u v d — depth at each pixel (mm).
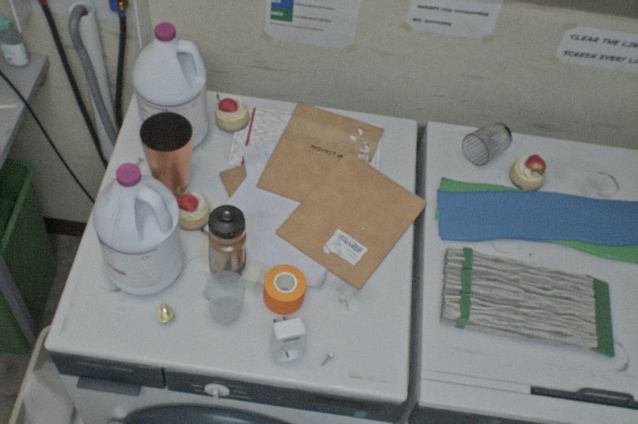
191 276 1482
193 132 1624
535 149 1748
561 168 1719
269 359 1390
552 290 1471
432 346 1430
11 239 2078
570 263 1566
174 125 1537
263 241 1536
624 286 1542
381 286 1500
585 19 1645
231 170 1638
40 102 2100
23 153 2306
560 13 1641
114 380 1464
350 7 1696
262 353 1396
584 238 1586
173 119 1524
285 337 1301
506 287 1470
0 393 2314
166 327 1413
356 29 1748
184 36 1832
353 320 1451
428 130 1759
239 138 1696
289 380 1370
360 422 1501
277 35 1791
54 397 2106
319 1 1694
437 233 1586
